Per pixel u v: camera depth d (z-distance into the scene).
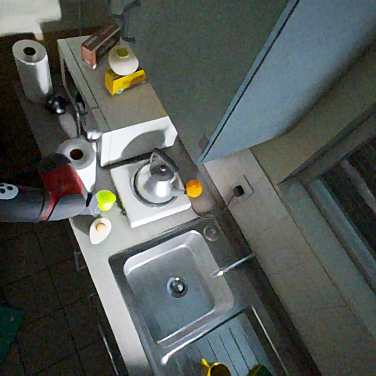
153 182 1.218
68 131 1.420
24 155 1.978
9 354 1.802
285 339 1.277
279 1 0.447
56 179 0.875
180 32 0.683
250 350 1.233
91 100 1.205
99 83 1.243
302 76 0.652
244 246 1.367
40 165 0.909
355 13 0.538
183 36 0.678
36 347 1.841
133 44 0.909
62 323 1.914
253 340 1.250
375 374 0.977
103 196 1.254
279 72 0.591
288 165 1.004
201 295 1.417
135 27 0.862
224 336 1.230
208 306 1.405
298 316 1.210
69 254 2.075
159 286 1.390
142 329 1.167
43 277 1.988
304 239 1.040
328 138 0.846
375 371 0.972
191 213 1.400
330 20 0.520
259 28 0.492
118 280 1.213
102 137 1.180
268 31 0.479
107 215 1.308
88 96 1.209
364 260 0.987
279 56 0.542
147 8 0.772
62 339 1.883
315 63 0.628
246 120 0.716
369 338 0.930
